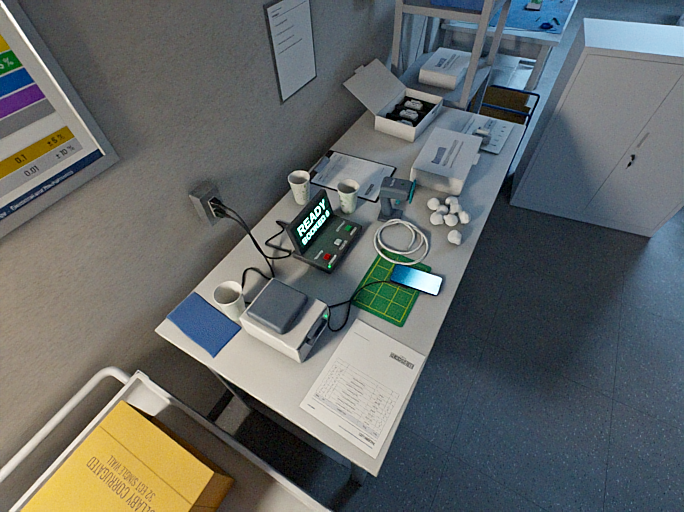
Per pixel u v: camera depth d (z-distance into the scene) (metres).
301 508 0.758
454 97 1.756
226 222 1.203
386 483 1.493
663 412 1.628
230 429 1.649
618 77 1.728
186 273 1.124
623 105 1.806
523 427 1.610
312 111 1.413
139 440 0.715
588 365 1.778
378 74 1.642
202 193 1.005
